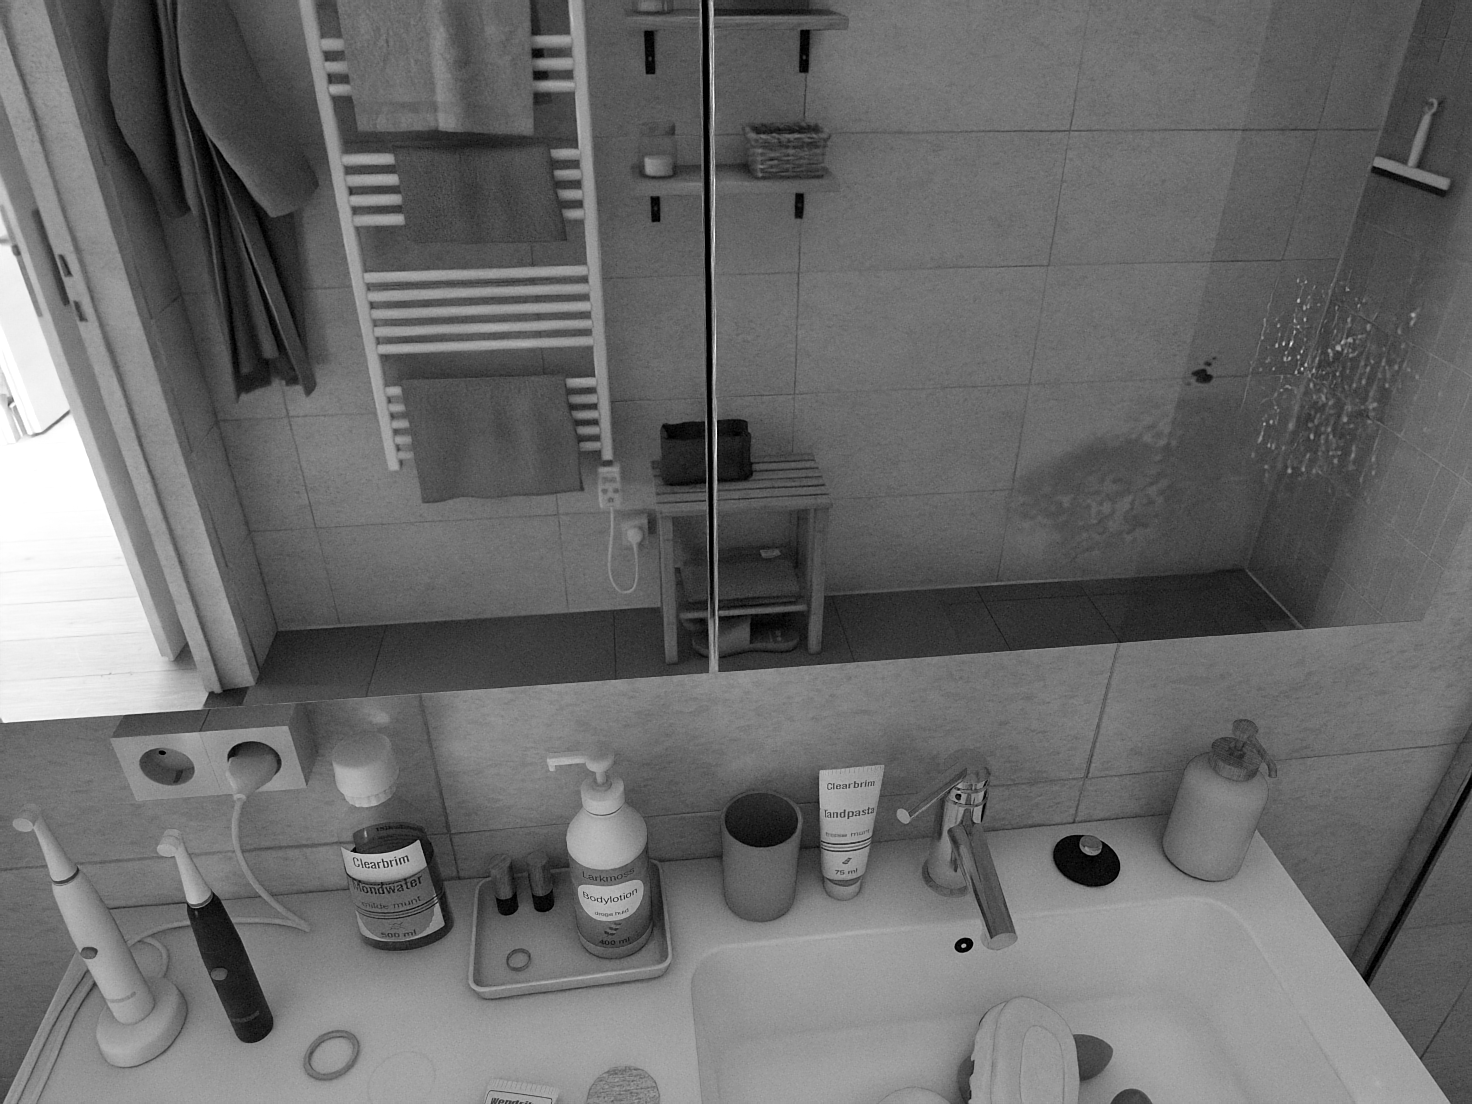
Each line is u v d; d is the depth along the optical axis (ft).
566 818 3.076
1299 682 3.156
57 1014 2.726
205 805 2.882
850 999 3.090
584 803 2.662
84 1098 2.544
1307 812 3.502
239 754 2.626
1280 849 3.592
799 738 3.020
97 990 2.803
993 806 3.286
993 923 2.716
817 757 3.071
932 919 3.036
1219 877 3.134
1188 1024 3.160
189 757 2.609
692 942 2.963
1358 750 3.361
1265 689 3.154
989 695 3.024
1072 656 2.984
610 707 2.869
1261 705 3.189
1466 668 3.219
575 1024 2.739
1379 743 3.356
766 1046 3.092
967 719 3.065
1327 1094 2.660
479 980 2.817
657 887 3.090
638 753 2.973
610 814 2.664
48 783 2.772
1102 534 2.096
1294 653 3.088
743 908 2.997
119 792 2.819
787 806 3.005
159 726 2.586
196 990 2.809
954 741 3.107
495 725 2.852
